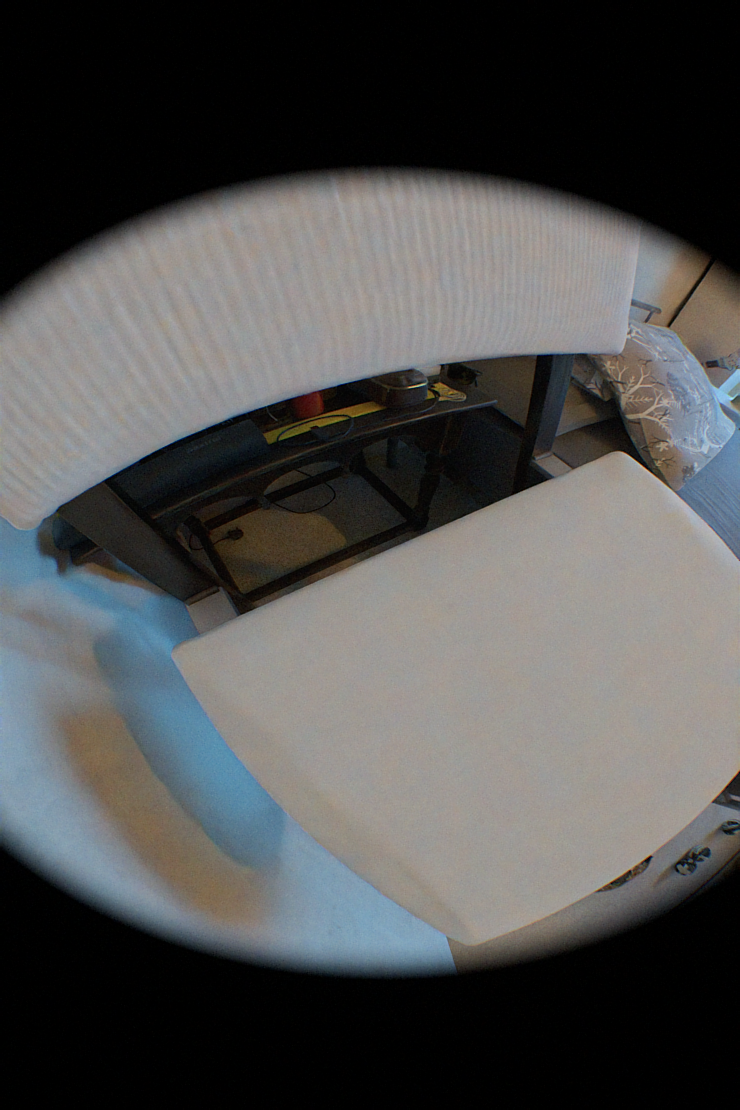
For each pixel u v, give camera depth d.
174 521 0.407
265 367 0.094
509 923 0.071
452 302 0.094
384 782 0.125
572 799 0.114
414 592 0.172
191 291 0.053
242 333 0.076
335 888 0.243
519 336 0.127
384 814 0.116
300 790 0.124
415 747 0.133
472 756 0.130
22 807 0.079
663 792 0.109
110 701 0.271
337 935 0.139
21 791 0.090
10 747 0.111
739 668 0.143
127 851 0.117
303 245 0.051
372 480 1.043
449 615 0.165
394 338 0.105
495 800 0.118
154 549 0.192
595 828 0.103
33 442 0.064
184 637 0.586
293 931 0.121
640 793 0.111
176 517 0.402
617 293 0.106
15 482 0.070
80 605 0.329
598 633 0.158
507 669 0.151
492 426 0.566
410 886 0.093
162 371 0.074
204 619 0.244
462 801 0.119
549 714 0.139
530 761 0.127
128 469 0.342
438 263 0.072
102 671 0.294
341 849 0.108
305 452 0.387
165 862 0.133
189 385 0.085
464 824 0.112
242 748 0.136
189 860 0.155
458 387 0.474
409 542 0.198
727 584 0.174
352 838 0.110
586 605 0.166
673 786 0.110
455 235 0.059
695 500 0.516
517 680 0.148
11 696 0.147
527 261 0.077
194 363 0.078
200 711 0.438
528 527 0.193
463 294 0.091
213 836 0.214
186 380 0.082
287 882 0.207
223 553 0.979
